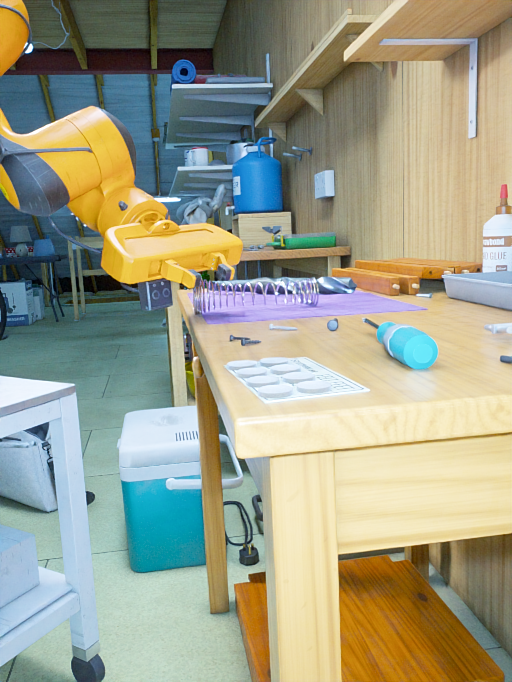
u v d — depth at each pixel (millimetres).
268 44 3152
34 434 2089
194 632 1367
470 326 684
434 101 1395
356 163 1946
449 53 1290
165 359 4509
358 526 439
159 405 3257
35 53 5428
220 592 1423
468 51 1236
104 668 1206
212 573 1413
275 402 411
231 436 399
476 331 650
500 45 1126
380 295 1054
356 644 1168
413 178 1534
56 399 1100
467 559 1397
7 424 1012
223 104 3392
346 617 1250
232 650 1302
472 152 1247
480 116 1208
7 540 1143
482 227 1229
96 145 808
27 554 1149
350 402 403
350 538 439
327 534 425
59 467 1134
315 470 416
